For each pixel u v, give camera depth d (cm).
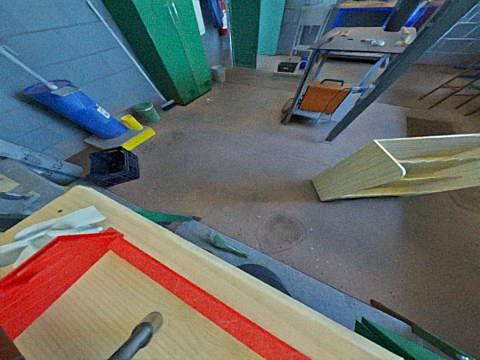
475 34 217.4
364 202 108.9
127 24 129.0
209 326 16.6
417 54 72.6
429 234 93.5
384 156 59.6
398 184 94.3
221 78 251.2
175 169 138.2
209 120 186.7
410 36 94.7
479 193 108.8
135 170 132.0
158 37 136.3
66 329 17.1
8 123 113.3
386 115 174.5
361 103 103.9
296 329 16.2
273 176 127.6
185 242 23.8
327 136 148.1
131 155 139.1
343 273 83.4
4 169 79.9
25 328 17.1
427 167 82.7
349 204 108.5
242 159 141.9
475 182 76.6
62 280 17.9
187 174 133.8
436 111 174.5
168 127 181.5
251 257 73.8
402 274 81.8
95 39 127.8
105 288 19.3
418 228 96.0
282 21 289.2
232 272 19.9
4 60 98.8
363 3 205.6
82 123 130.0
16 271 14.4
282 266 70.9
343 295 63.3
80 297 18.8
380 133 155.3
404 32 97.6
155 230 23.7
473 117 164.1
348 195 92.6
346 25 260.3
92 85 141.7
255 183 124.1
